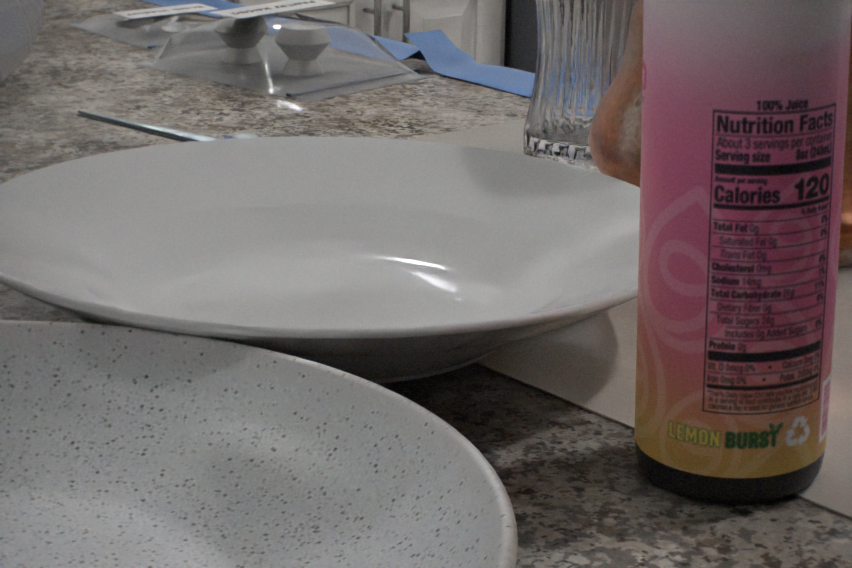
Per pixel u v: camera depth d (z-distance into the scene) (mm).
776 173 455
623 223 632
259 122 904
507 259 646
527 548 462
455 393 563
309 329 490
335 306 612
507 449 523
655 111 465
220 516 448
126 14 1123
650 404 492
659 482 497
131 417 486
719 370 474
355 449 455
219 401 485
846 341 615
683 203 465
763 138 452
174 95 960
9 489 463
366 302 618
